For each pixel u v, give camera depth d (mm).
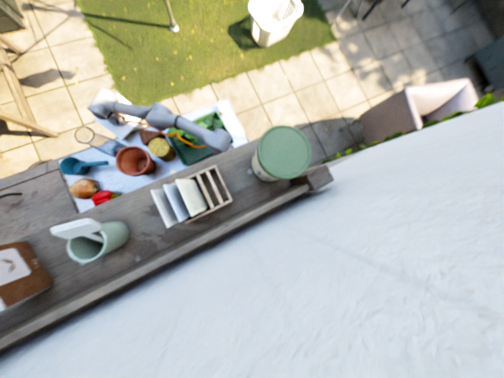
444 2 2435
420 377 57
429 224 127
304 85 1946
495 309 65
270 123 1830
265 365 84
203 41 1827
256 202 430
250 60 1883
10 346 337
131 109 556
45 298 345
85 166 699
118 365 134
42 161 1342
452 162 217
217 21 1881
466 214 119
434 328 68
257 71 1880
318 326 91
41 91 1543
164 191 324
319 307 101
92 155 758
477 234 100
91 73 1624
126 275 297
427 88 1262
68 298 341
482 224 105
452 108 1370
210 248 361
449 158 234
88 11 1689
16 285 297
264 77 1884
